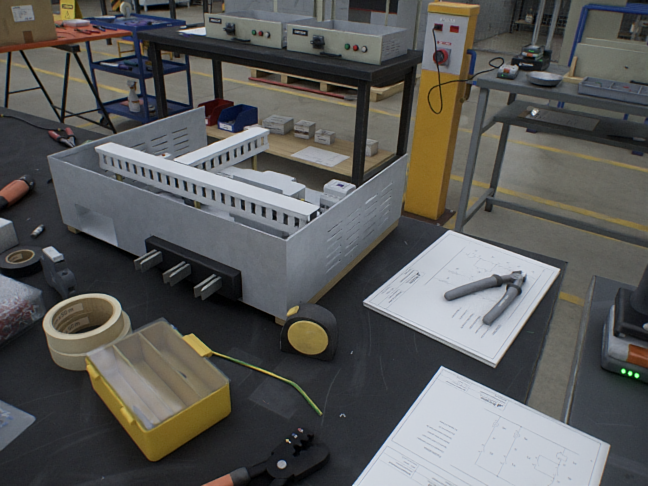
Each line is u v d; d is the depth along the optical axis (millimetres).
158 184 875
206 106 3637
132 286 807
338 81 2631
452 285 829
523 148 3970
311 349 672
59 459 536
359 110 2621
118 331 670
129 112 3908
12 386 620
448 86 2508
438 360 689
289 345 681
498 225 2852
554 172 3566
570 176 3515
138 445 549
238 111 3609
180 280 749
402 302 785
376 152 3190
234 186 800
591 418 611
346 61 2623
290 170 3416
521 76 2249
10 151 1278
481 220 2896
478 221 2884
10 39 2702
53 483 512
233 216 919
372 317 763
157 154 1081
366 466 545
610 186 3392
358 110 2625
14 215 992
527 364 688
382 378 657
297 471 520
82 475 522
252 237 684
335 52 2675
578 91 2016
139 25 3527
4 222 875
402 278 841
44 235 931
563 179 3463
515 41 8620
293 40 2786
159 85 3382
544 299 817
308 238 704
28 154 1264
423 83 2572
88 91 4939
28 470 523
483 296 806
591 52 2138
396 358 689
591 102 1976
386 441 573
